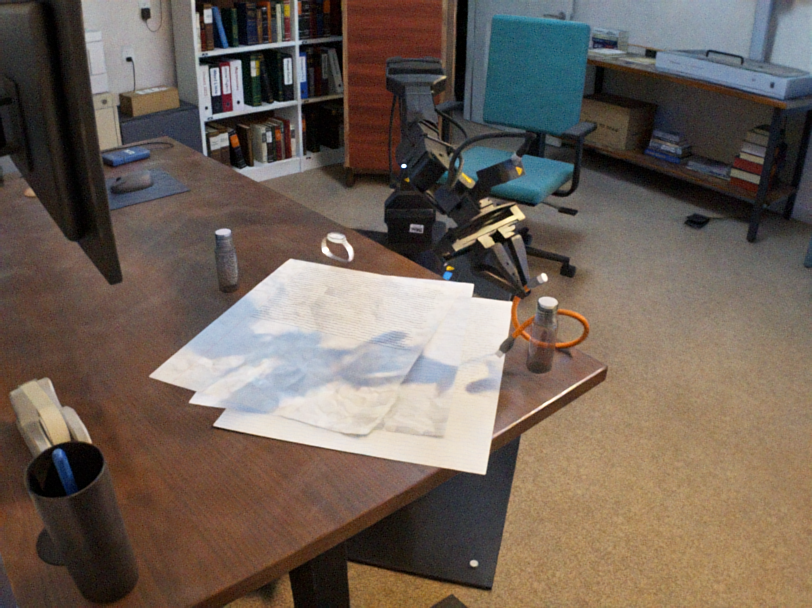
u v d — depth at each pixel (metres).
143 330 0.928
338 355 0.875
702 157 3.554
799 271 2.805
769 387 2.006
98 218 0.587
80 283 1.060
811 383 2.018
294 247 1.187
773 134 2.812
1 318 0.952
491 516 1.541
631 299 2.540
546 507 1.580
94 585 0.502
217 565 0.567
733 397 1.963
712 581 1.346
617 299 2.539
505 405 0.785
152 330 0.928
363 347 0.892
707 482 1.634
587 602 1.322
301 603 0.949
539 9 4.211
